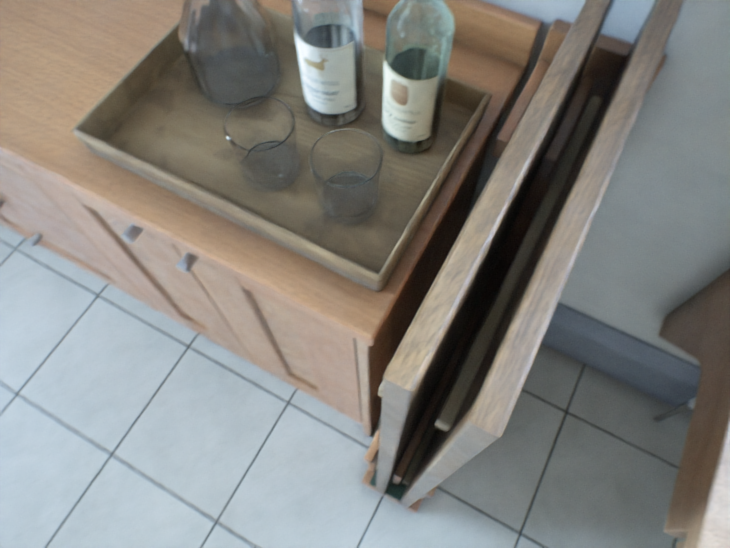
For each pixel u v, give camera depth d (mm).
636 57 518
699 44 671
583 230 435
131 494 1361
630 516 1326
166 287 1146
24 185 975
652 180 882
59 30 844
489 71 796
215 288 897
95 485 1371
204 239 677
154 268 1046
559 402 1450
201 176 712
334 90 681
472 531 1316
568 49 523
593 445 1400
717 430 699
